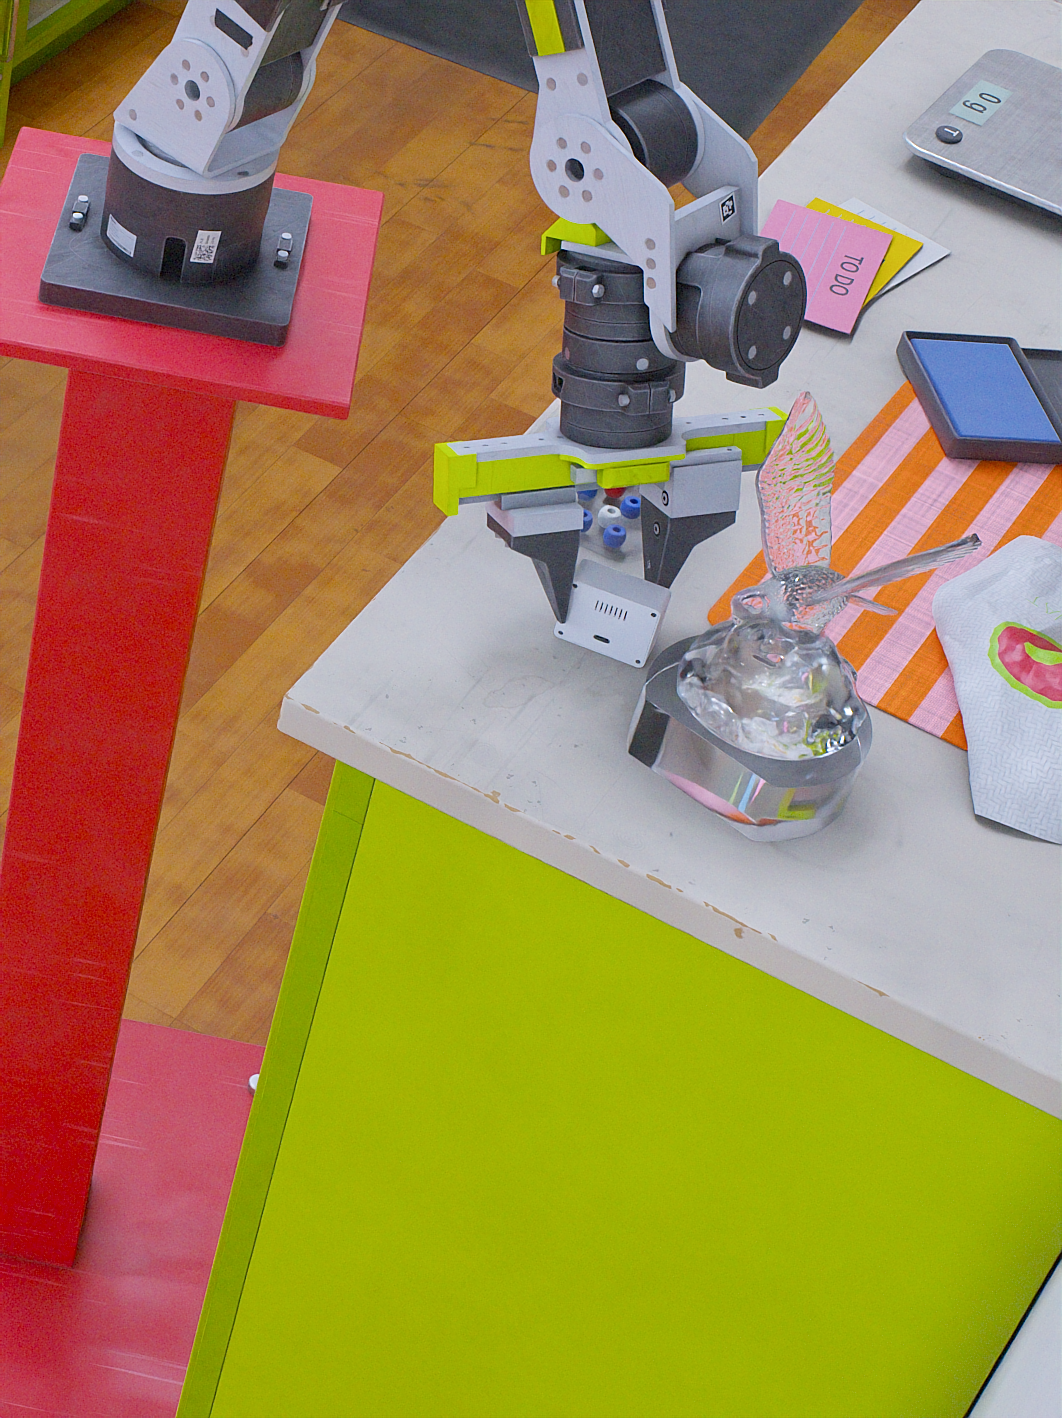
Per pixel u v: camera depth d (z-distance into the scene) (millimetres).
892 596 1551
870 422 1670
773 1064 1400
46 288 1603
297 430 3111
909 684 1497
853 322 1737
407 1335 1679
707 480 1450
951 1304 1423
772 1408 1539
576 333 1417
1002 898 1388
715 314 1343
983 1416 1338
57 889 1958
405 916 1485
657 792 1419
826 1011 1362
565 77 1350
